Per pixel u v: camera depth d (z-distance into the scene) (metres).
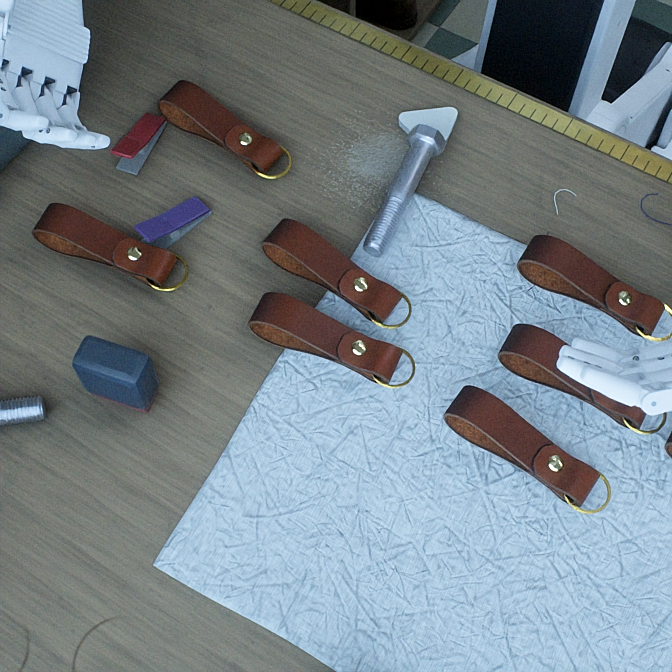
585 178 0.813
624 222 0.793
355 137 0.834
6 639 0.648
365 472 0.699
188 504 0.689
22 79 0.730
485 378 0.731
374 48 0.879
